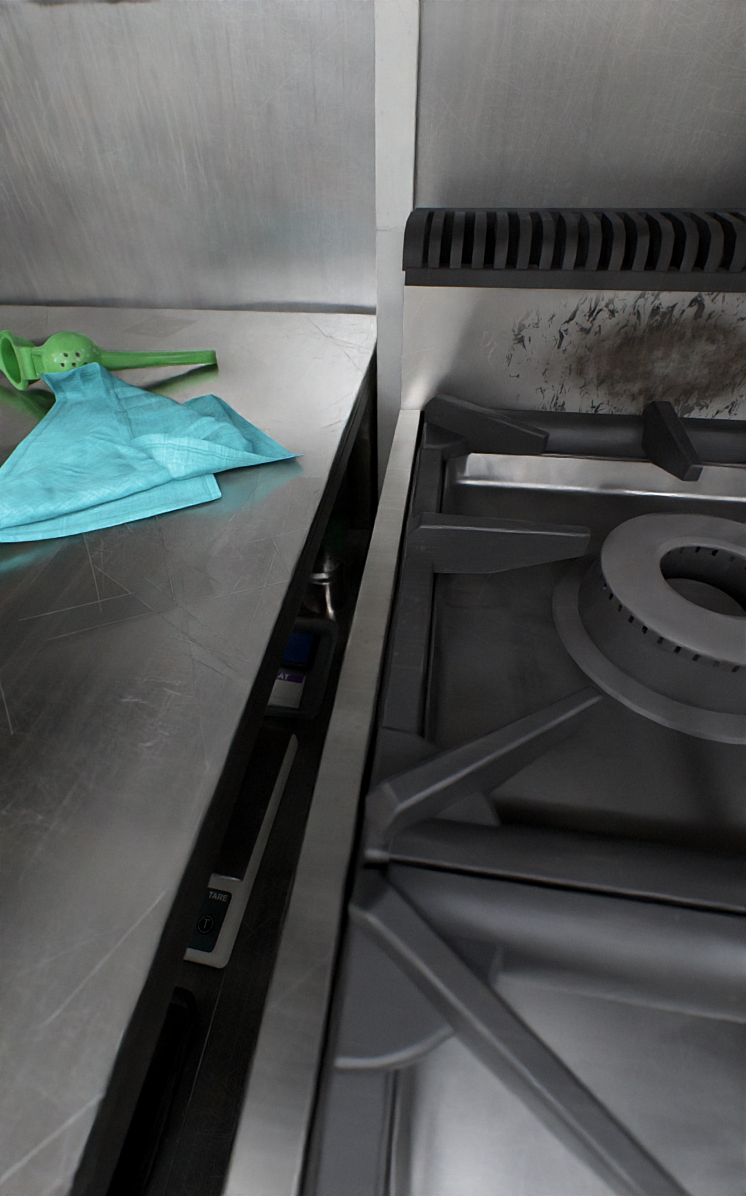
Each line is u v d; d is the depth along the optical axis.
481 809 0.220
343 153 0.646
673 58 0.431
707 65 0.431
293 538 0.390
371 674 0.271
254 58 0.597
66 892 0.222
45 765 0.264
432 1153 0.185
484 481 0.481
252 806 0.546
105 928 0.213
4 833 0.241
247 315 0.760
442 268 0.399
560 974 0.185
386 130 0.477
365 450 0.836
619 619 0.319
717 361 0.418
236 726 0.279
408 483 0.398
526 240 0.385
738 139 0.459
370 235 0.703
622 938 0.182
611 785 0.279
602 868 0.197
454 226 0.395
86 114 0.656
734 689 0.291
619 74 0.442
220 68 0.608
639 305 0.398
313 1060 0.165
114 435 0.473
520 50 0.441
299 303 0.778
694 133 0.461
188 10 0.578
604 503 0.460
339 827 0.216
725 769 0.284
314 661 0.735
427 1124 0.191
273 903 0.523
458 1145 0.187
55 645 0.321
